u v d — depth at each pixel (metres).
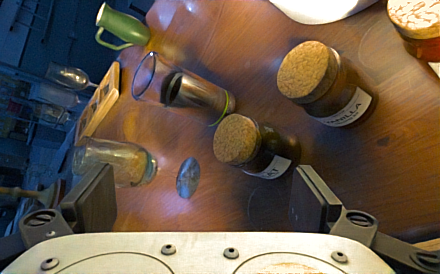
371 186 0.221
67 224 0.095
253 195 0.312
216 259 0.069
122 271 0.064
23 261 0.069
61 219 0.097
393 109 0.222
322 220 0.111
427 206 0.191
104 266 0.066
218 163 0.372
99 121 0.834
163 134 0.511
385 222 0.207
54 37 4.218
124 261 0.067
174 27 0.592
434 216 0.186
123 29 0.653
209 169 0.383
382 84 0.234
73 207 0.103
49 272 0.064
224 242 0.077
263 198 0.300
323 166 0.256
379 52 0.242
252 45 0.378
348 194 0.233
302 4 0.271
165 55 0.592
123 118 0.693
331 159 0.252
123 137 0.662
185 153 0.439
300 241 0.079
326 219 0.110
